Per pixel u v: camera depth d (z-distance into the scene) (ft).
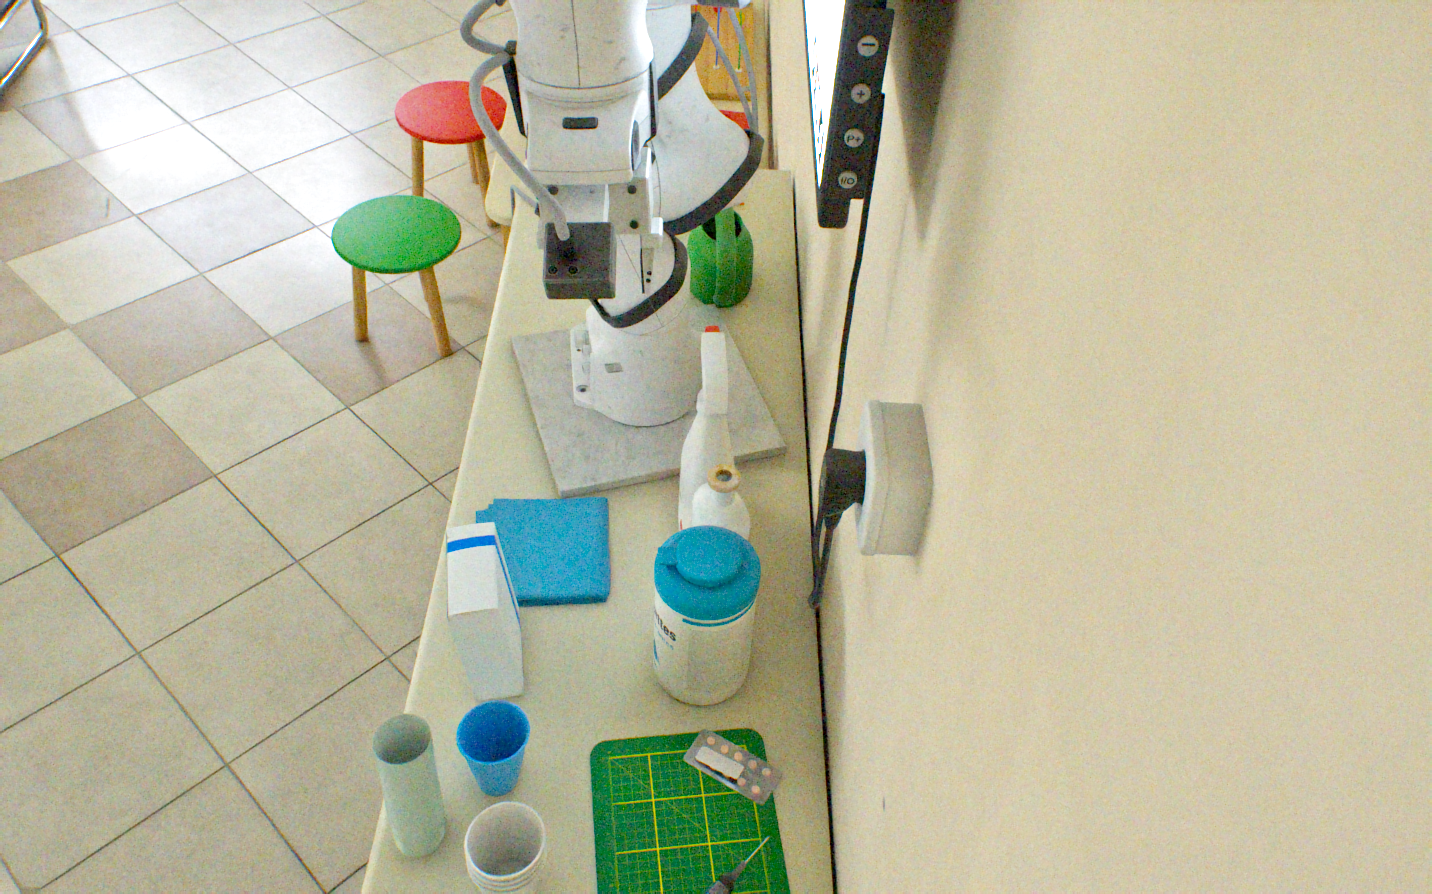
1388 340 1.036
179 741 7.161
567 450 5.232
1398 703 1.008
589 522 4.991
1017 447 2.085
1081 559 1.742
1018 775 2.018
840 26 2.747
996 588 2.184
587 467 5.169
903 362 3.187
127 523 8.238
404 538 8.234
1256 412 1.249
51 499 8.358
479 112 2.427
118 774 7.018
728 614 4.099
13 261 10.028
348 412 9.033
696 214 4.729
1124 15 1.692
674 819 4.142
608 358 5.217
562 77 2.575
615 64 2.581
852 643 3.877
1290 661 1.169
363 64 12.425
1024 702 1.995
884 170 3.660
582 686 4.488
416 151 10.356
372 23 12.994
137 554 8.066
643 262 2.964
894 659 3.143
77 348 9.373
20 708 7.287
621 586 4.809
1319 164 1.159
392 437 8.877
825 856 4.088
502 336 5.807
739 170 4.687
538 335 5.741
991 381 2.277
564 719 4.392
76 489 8.425
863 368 3.886
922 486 2.755
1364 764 1.052
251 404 9.047
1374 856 1.039
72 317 9.608
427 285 9.087
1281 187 1.226
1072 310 1.829
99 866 6.667
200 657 7.546
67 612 7.744
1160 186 1.524
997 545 2.188
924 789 2.733
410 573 8.034
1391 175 1.048
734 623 4.162
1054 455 1.882
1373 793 1.040
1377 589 1.037
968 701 2.360
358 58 12.498
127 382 9.148
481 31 13.016
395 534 8.255
